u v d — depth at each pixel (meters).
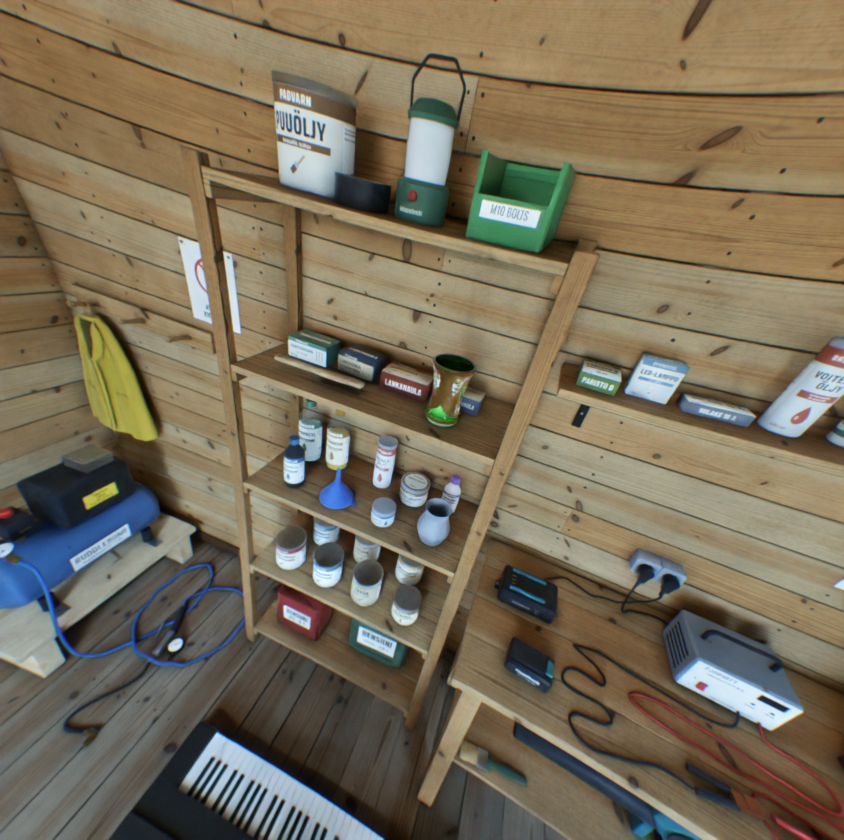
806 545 1.072
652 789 0.928
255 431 1.643
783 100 0.750
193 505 2.086
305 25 0.937
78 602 1.672
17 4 1.168
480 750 1.415
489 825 1.488
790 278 0.843
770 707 1.045
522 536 1.390
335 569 1.447
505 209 0.698
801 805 0.978
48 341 1.644
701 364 0.953
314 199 0.782
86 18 1.115
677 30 0.753
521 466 1.254
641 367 0.893
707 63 0.757
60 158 1.342
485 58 0.847
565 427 1.140
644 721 1.032
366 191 0.773
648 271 0.903
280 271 1.239
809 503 1.023
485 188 0.764
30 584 1.511
